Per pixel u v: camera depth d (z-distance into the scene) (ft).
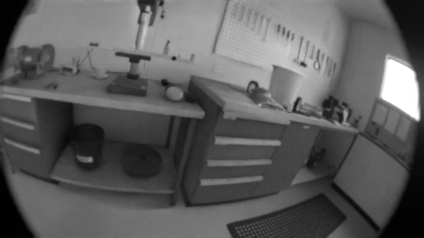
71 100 2.059
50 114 2.540
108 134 4.622
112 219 2.784
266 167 3.815
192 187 3.500
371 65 5.185
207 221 3.568
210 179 3.332
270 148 3.555
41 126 2.157
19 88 1.504
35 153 2.106
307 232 3.433
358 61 5.965
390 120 4.118
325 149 6.769
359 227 3.257
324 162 6.865
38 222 1.498
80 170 3.031
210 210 3.937
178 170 3.372
